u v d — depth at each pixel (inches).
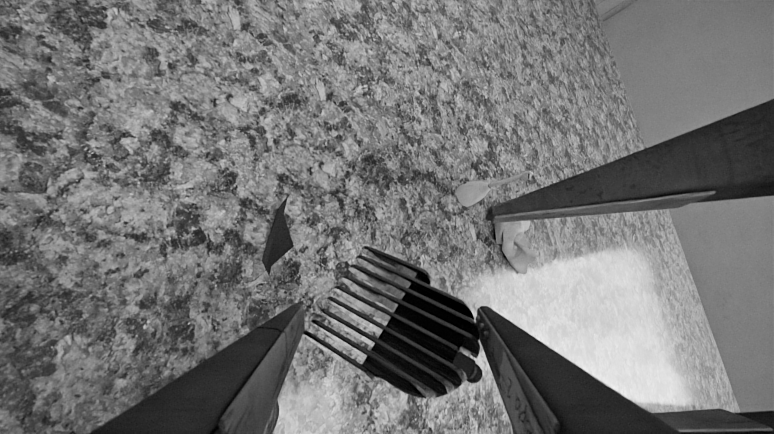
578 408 3.42
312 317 12.59
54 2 10.41
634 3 50.68
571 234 24.17
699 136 5.61
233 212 11.89
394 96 17.55
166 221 10.72
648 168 5.68
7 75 9.43
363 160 15.52
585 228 25.48
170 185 11.01
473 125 20.71
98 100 10.46
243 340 4.81
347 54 16.44
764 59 42.26
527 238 21.14
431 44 20.24
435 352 6.00
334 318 6.02
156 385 9.68
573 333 21.55
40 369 8.51
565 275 22.55
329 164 14.48
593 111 31.29
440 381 5.24
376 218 15.19
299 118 14.19
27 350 8.46
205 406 3.41
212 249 11.26
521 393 4.06
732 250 46.09
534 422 3.69
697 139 5.61
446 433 14.66
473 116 20.92
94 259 9.56
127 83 11.00
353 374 12.96
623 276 27.12
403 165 16.81
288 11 15.10
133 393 9.37
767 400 45.25
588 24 35.77
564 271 22.59
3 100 9.26
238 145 12.52
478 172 19.94
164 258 10.47
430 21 20.70
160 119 11.29
